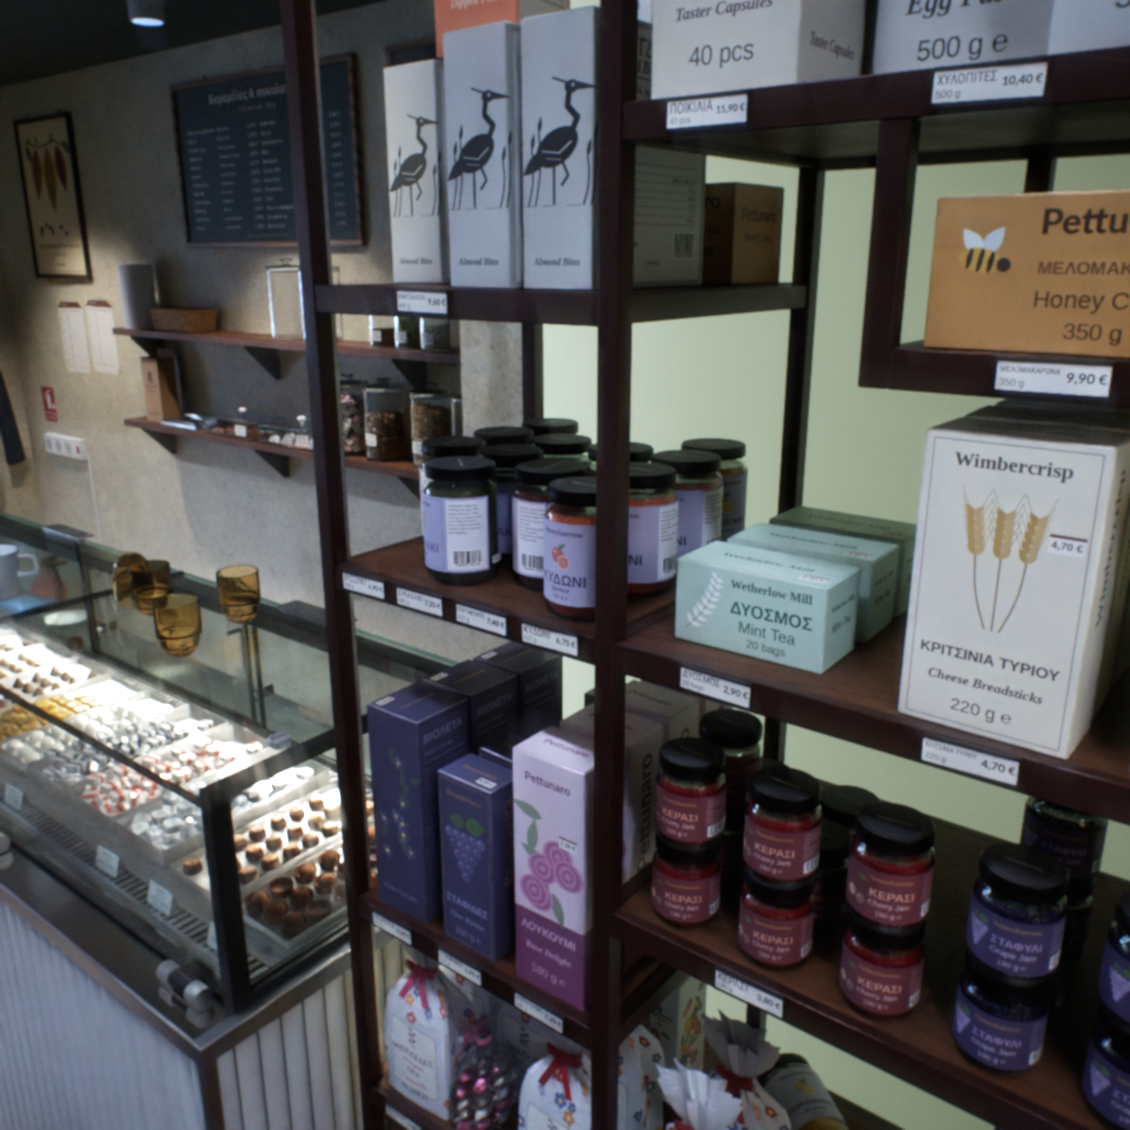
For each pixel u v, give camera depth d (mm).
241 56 3243
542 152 784
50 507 4839
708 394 1116
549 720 1223
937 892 935
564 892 958
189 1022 1292
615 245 742
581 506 846
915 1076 745
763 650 793
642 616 897
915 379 629
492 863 1015
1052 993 766
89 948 1430
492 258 837
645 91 795
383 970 1520
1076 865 798
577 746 957
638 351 1160
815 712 728
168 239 3726
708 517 985
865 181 958
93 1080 1554
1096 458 586
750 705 760
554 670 1212
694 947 861
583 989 974
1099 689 688
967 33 653
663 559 932
